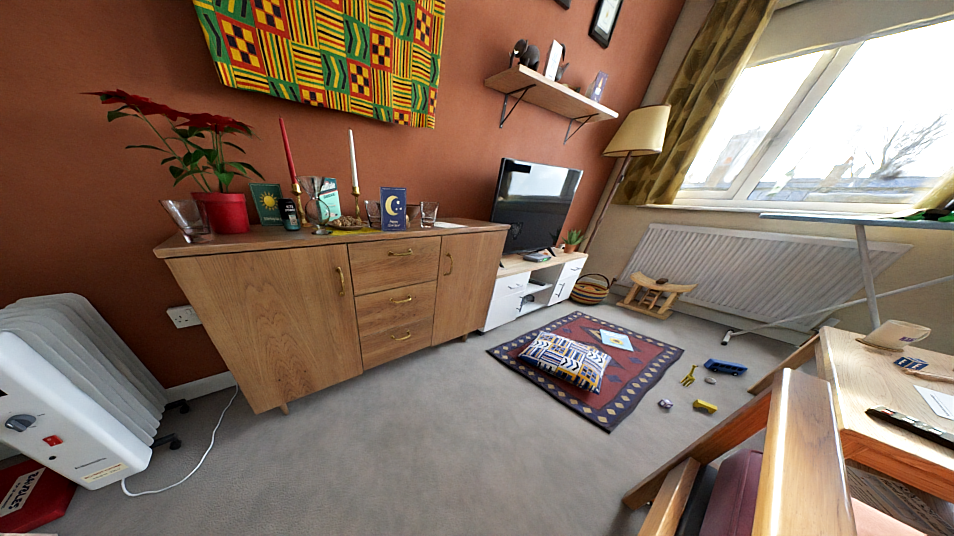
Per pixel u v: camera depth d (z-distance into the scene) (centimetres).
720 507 44.6
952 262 126.1
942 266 128.2
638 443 98.7
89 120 63.7
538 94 127.1
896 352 87.9
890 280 140.0
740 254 176.5
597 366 126.1
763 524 25.0
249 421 102.8
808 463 30.3
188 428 99.0
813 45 142.1
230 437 96.0
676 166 194.2
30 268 70.0
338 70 80.4
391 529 71.2
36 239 68.1
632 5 146.3
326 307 84.1
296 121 86.7
